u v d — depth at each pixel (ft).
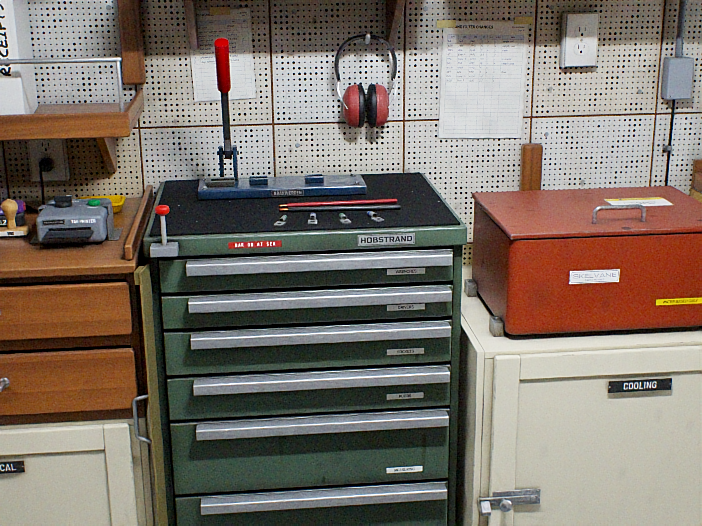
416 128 7.782
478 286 7.351
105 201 6.752
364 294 6.380
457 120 7.781
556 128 7.898
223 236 6.241
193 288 6.336
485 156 7.907
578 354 6.451
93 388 6.312
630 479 6.789
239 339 6.372
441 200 6.979
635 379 6.541
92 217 6.425
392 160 7.837
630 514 6.873
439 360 6.661
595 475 6.752
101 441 6.426
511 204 7.066
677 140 8.031
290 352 6.534
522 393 6.511
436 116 7.769
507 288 6.530
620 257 6.491
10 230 6.642
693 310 6.658
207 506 6.702
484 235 7.099
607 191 7.402
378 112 7.425
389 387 6.682
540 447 6.644
